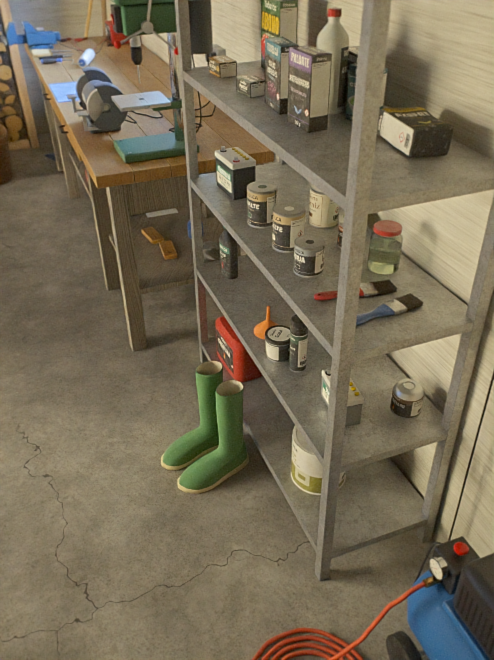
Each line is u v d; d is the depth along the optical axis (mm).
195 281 2627
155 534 2119
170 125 2869
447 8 1487
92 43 4305
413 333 1537
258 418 2396
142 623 1869
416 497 2084
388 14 1060
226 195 2227
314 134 1588
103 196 3092
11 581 1987
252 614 1887
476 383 1693
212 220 3335
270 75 1729
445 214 1656
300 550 2063
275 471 2180
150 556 2051
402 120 1447
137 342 2923
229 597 1932
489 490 1748
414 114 1494
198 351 2941
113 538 2109
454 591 1575
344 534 1969
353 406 1773
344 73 1665
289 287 1718
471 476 1812
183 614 1890
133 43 2336
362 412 1864
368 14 1060
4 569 2022
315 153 1478
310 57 1499
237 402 2143
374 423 1826
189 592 1947
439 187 1306
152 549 2072
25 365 2870
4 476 2336
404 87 1702
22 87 4927
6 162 4550
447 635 1536
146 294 3354
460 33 1465
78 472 2346
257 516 2174
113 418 2579
